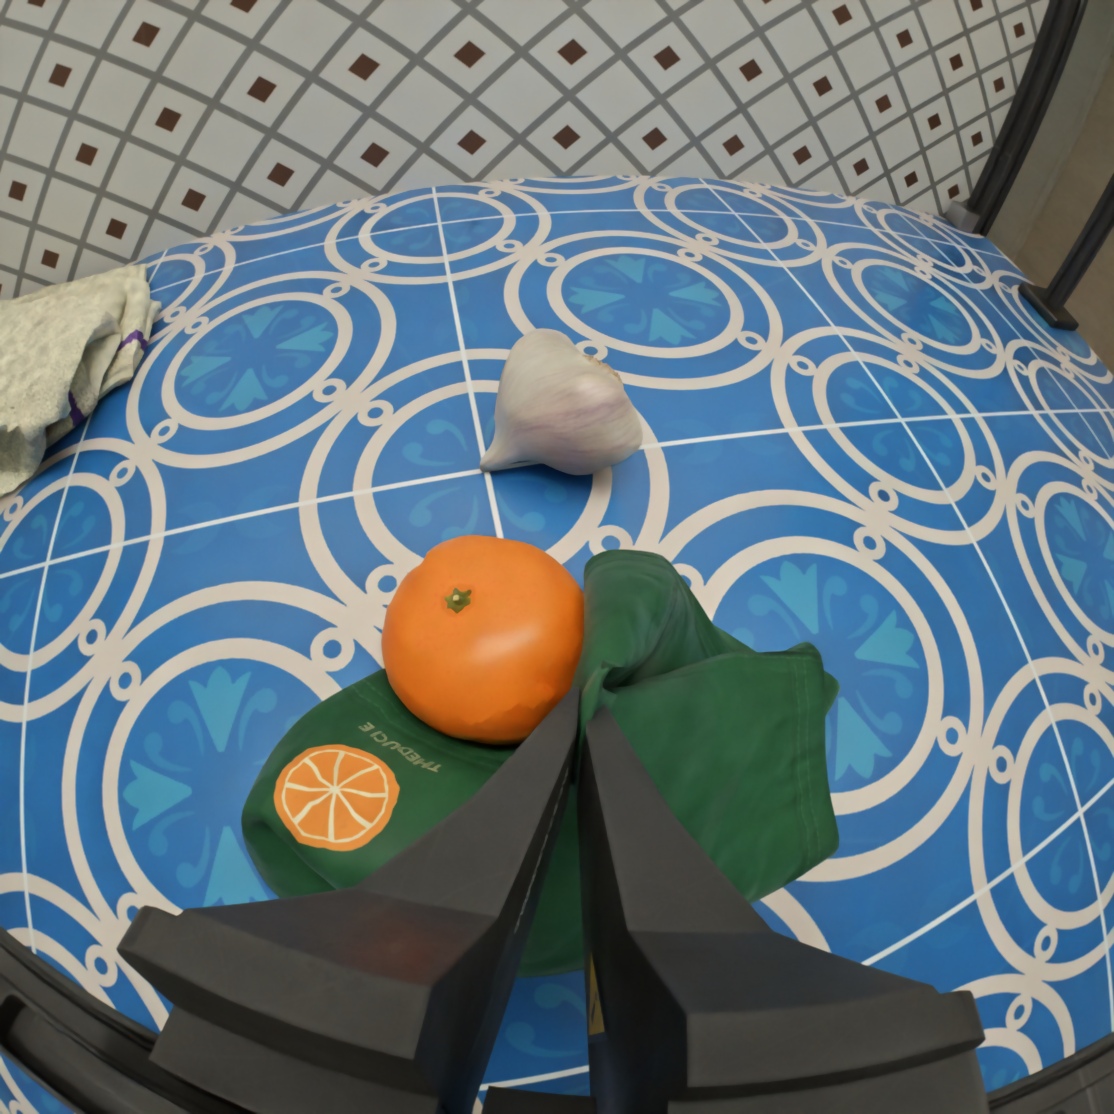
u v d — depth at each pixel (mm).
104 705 181
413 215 364
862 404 285
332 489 238
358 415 260
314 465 244
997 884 159
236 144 304
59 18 142
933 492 257
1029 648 213
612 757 83
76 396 243
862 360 306
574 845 105
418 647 160
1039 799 176
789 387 286
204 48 225
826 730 195
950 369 315
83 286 317
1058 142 876
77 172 258
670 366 286
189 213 337
